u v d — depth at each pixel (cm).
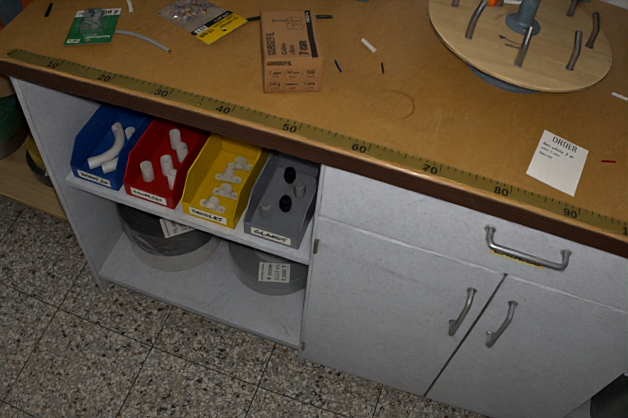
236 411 141.5
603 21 105.1
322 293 114.2
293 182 125.4
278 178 125.8
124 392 142.0
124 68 86.8
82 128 120.4
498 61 81.7
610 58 85.2
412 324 112.3
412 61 91.7
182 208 117.9
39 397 138.9
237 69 87.8
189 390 143.9
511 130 83.8
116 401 140.4
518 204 75.4
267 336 144.2
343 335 125.5
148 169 120.0
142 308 156.7
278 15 86.1
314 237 103.9
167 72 86.6
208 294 149.8
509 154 80.8
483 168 78.8
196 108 82.2
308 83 84.1
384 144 80.2
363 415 142.8
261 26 84.2
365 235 95.0
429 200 83.5
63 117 115.3
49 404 138.1
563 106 88.1
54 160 116.9
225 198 121.7
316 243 100.5
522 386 118.0
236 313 147.1
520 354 108.2
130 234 143.8
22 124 167.4
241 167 126.5
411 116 83.9
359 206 89.8
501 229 83.0
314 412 142.6
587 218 74.6
